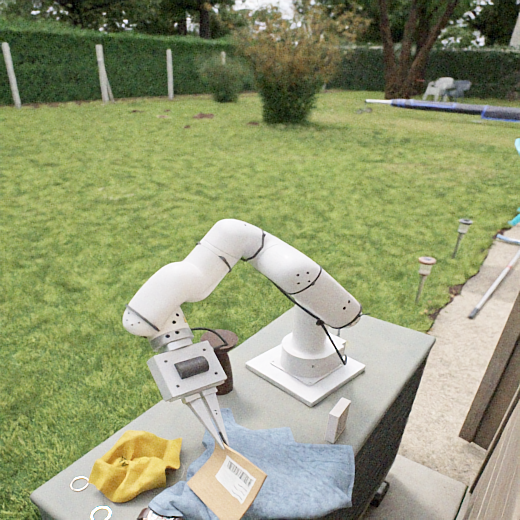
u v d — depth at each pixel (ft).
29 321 8.199
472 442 5.821
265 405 3.391
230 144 24.847
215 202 14.854
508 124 37.287
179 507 2.420
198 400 2.652
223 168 19.298
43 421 6.030
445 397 6.708
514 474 2.382
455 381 7.052
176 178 17.973
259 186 17.236
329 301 2.827
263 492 2.593
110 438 3.055
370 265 10.965
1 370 6.859
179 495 2.622
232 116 36.502
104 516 2.540
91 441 5.750
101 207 14.106
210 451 2.858
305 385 3.532
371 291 9.735
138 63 48.497
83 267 10.303
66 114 33.567
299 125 32.546
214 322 8.400
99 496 2.652
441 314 8.911
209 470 2.622
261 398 3.458
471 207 15.465
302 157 22.356
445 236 12.868
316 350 3.538
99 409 6.257
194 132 28.666
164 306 2.574
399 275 10.202
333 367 3.681
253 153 22.596
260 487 2.380
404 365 3.894
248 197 15.634
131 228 12.723
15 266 10.209
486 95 63.365
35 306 8.708
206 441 2.926
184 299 2.619
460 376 7.169
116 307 8.662
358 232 12.940
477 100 59.931
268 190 16.448
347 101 52.909
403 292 9.609
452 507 5.028
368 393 3.552
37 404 6.314
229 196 15.694
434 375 7.170
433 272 10.556
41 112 34.566
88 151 21.688
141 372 7.020
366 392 3.562
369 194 16.324
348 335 4.287
